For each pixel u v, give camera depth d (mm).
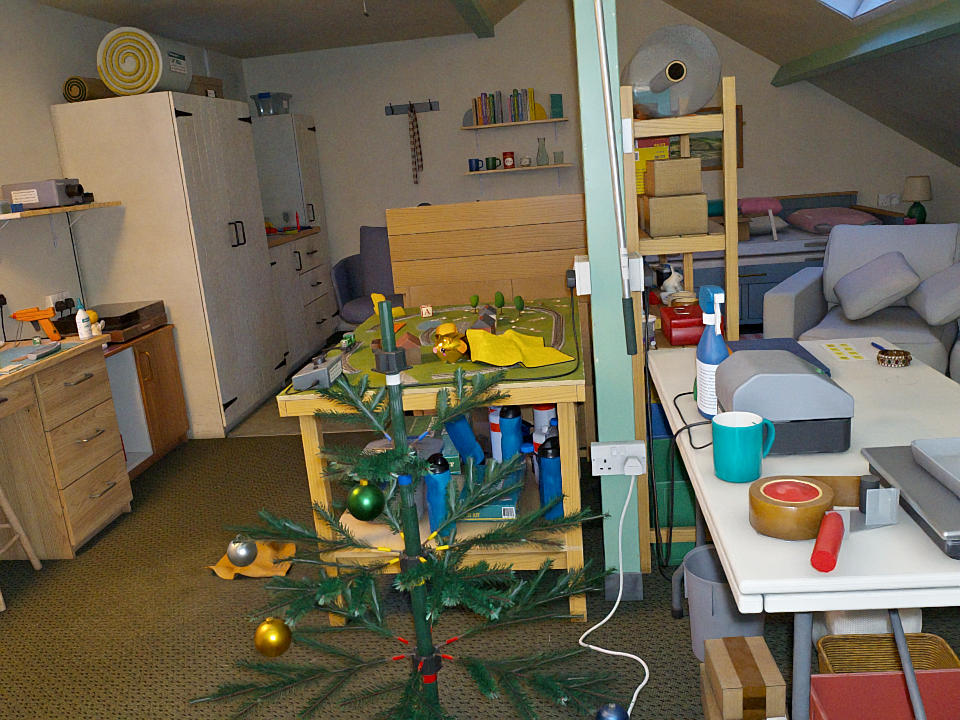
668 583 2401
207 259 4028
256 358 4577
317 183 6261
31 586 2718
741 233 5334
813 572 997
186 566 2776
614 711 1356
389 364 1445
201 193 3999
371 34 5642
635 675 1993
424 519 2430
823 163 5951
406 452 1253
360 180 6342
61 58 3929
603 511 2273
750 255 5364
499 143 6162
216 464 3766
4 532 2904
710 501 1225
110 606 2545
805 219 5500
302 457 3761
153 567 2788
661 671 1999
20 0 3633
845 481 1148
